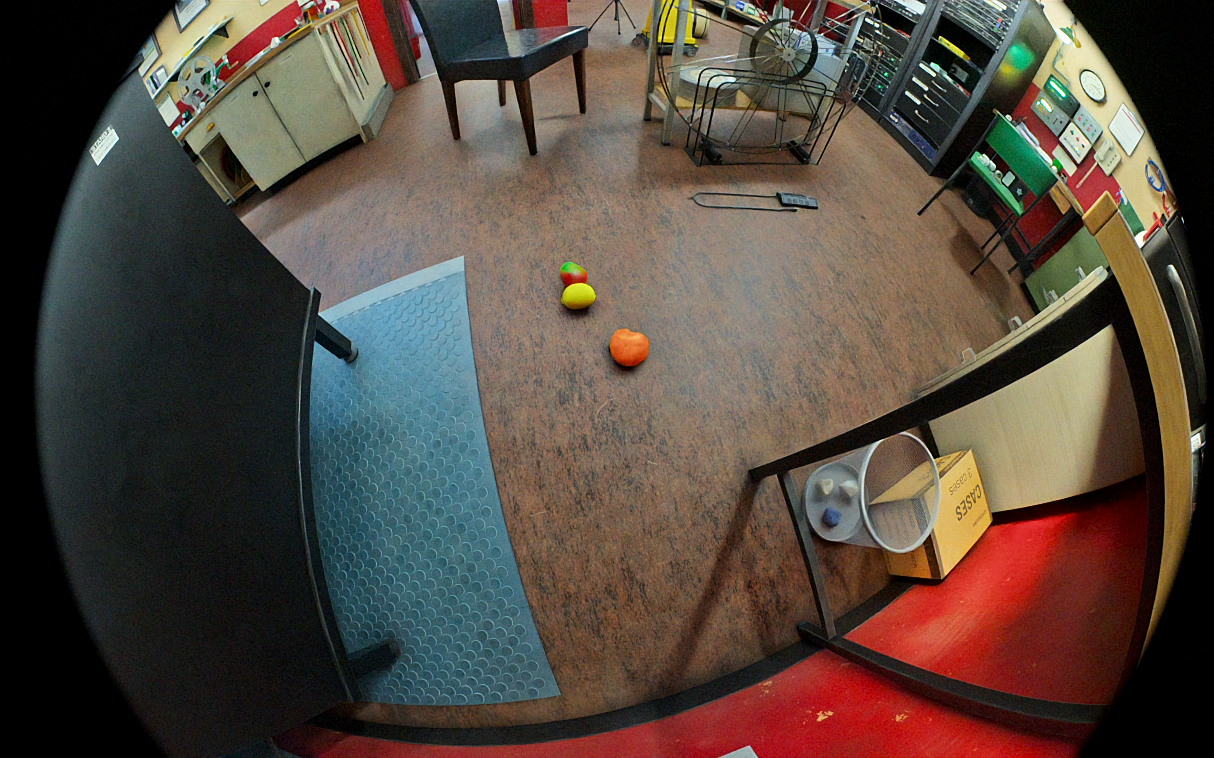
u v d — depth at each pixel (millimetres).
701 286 1054
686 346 982
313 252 1119
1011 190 833
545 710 641
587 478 855
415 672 645
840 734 313
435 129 1408
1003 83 608
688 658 703
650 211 1162
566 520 819
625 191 1198
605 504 835
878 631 561
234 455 369
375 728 526
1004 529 557
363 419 878
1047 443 423
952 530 593
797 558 788
